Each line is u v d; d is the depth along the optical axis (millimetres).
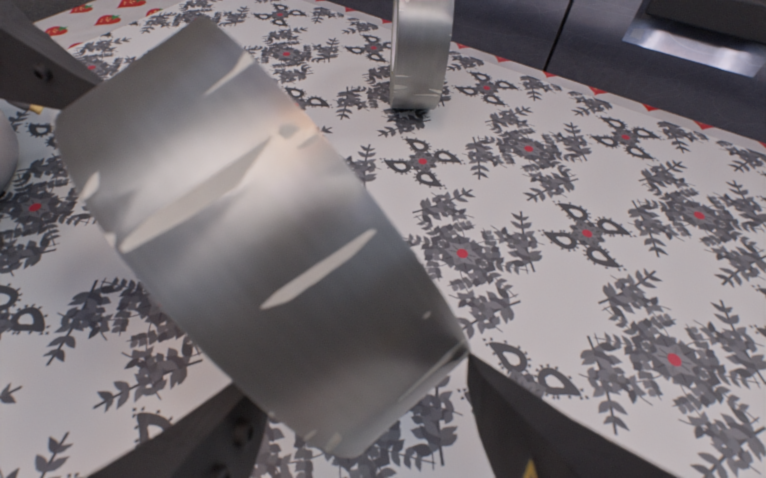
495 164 391
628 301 301
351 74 482
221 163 79
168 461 72
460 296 298
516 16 577
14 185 349
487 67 504
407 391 104
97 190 79
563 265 319
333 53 511
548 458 77
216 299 77
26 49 141
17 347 261
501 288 303
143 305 283
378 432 111
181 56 92
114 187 79
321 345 84
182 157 80
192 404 244
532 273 313
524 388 98
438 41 340
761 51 467
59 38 512
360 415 97
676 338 283
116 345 265
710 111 523
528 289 304
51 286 290
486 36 617
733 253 333
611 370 267
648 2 496
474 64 508
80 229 322
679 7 470
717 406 255
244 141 80
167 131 82
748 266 325
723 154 414
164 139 82
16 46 141
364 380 92
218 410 90
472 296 298
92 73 146
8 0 144
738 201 372
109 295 287
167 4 584
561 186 375
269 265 79
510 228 341
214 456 83
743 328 290
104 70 466
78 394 245
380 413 102
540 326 285
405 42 340
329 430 93
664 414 251
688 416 251
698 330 288
